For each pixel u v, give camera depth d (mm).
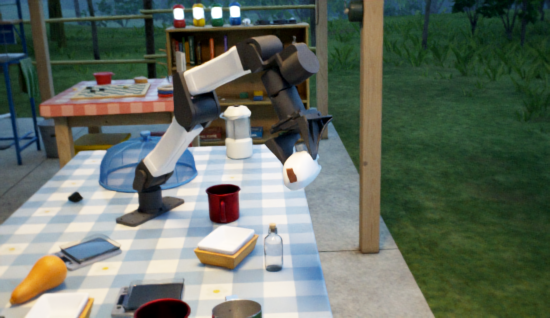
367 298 2591
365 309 2505
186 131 1379
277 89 1182
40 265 1175
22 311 1123
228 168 1962
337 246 3111
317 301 1125
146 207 1561
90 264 1303
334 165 4489
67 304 1077
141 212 1572
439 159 4655
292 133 1233
